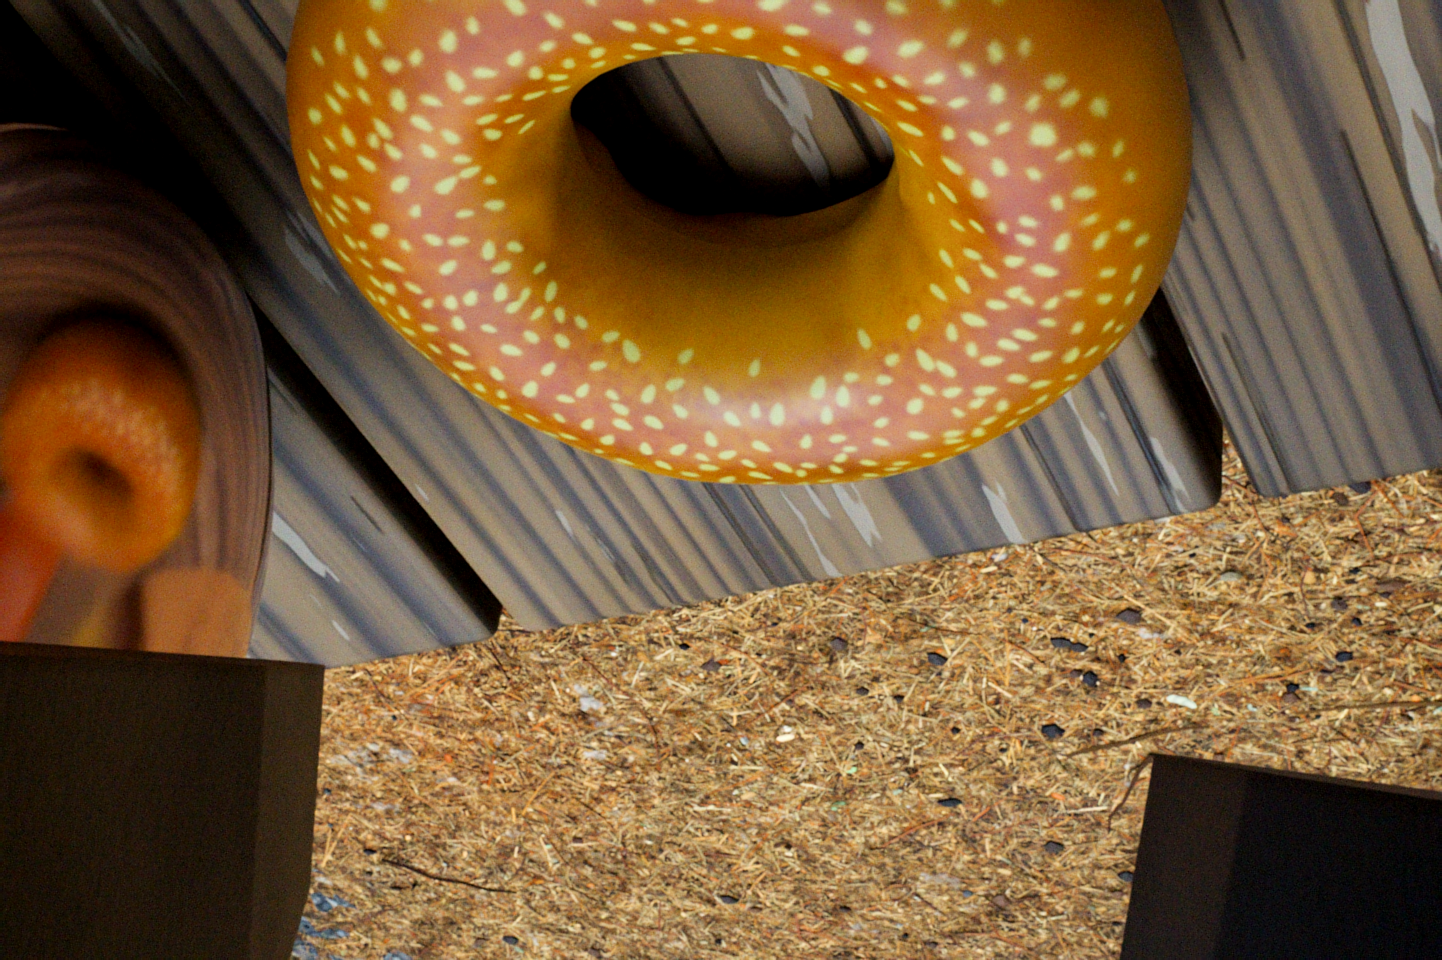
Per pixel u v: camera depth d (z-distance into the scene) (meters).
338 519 0.381
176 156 0.325
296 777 0.097
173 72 0.314
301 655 0.411
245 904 0.088
